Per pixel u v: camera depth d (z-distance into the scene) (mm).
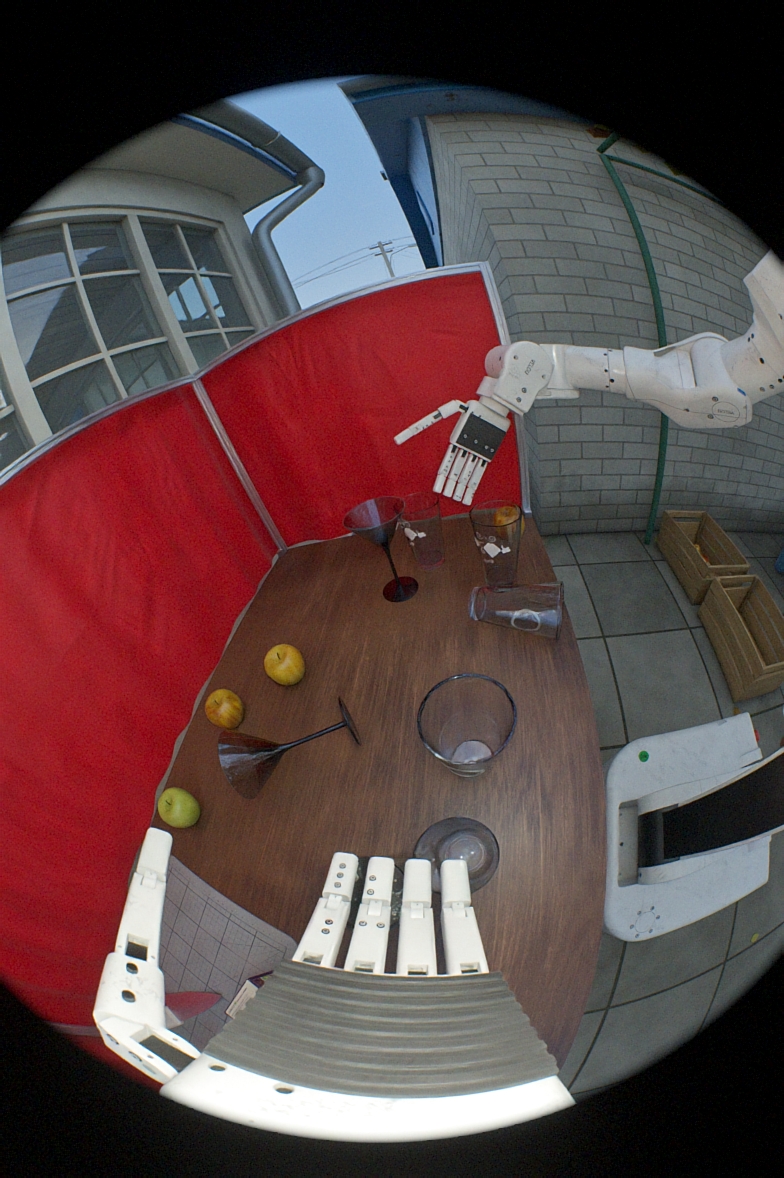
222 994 144
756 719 525
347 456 698
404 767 376
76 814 253
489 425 421
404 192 1389
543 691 385
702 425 218
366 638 561
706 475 1013
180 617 555
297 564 831
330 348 499
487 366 385
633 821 490
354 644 560
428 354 491
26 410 218
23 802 171
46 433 281
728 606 711
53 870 160
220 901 269
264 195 453
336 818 347
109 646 395
